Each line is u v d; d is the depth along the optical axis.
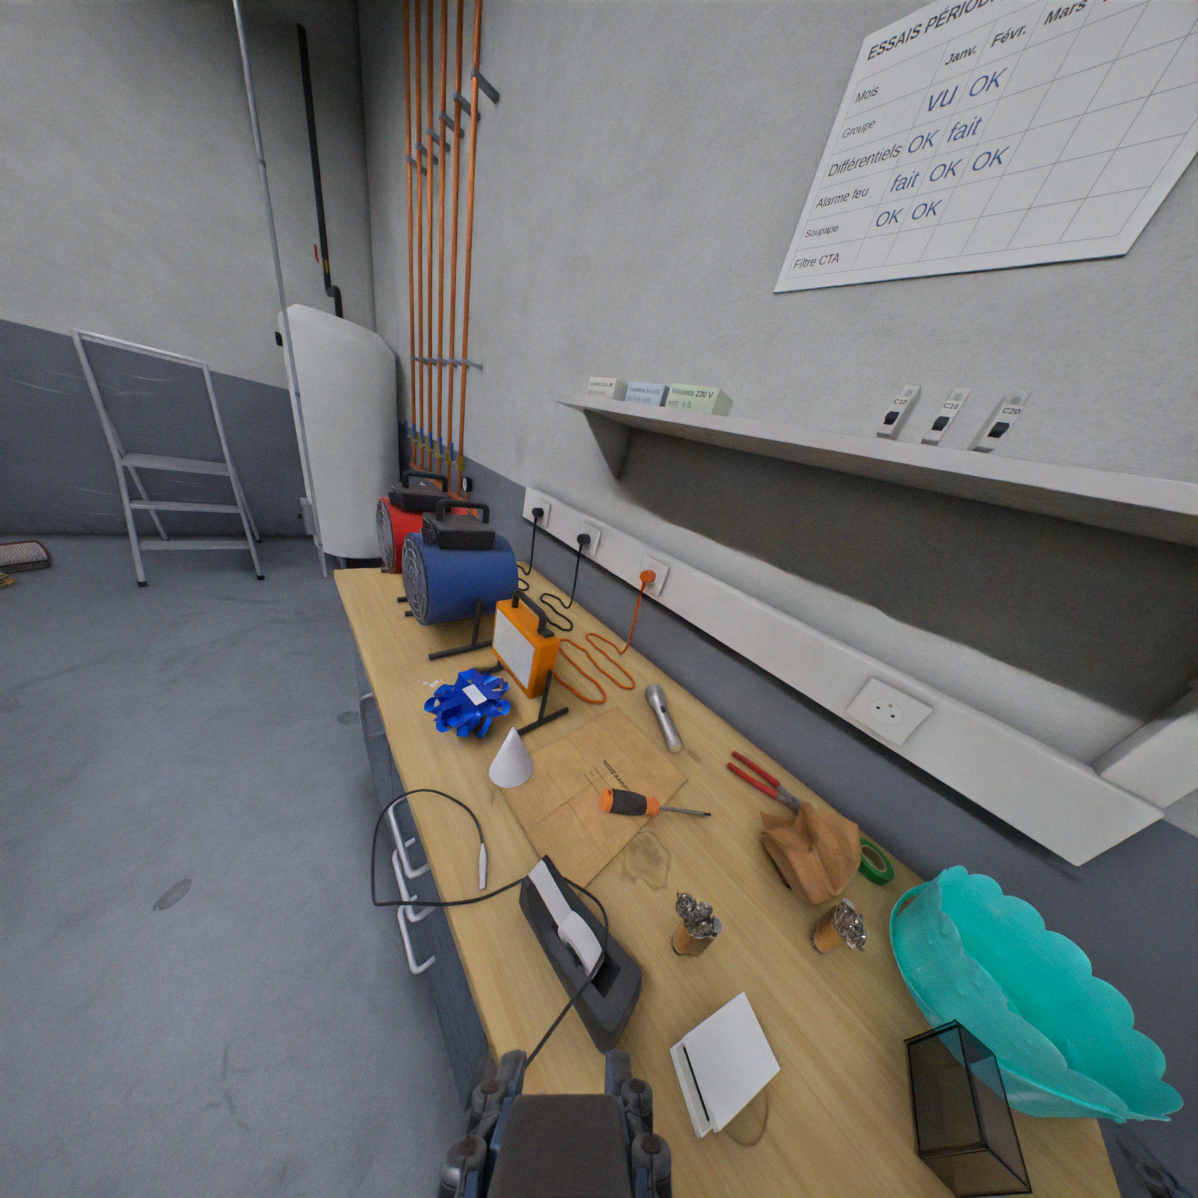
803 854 0.494
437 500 0.847
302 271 2.203
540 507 1.146
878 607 0.546
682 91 0.659
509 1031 0.301
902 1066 0.348
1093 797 0.391
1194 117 0.316
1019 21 0.376
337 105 2.005
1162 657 0.368
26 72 1.452
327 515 2.162
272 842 1.022
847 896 0.491
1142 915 0.400
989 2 0.389
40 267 1.655
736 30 0.579
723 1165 0.270
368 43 1.856
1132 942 0.408
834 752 0.622
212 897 0.889
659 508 0.840
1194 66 0.313
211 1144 0.618
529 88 0.972
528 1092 0.276
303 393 1.857
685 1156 0.269
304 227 2.128
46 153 1.549
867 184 0.484
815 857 0.500
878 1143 0.300
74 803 0.982
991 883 0.445
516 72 1.004
